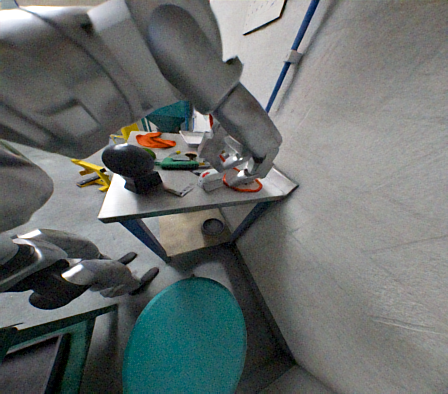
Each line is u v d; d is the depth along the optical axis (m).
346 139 0.293
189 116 1.548
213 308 0.372
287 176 0.450
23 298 0.692
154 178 0.356
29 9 0.054
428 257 0.221
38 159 1.652
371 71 0.242
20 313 0.651
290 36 0.364
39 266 0.294
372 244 0.284
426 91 0.197
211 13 0.068
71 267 0.337
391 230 0.255
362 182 0.281
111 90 0.072
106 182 1.360
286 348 0.644
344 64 0.274
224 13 0.625
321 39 0.302
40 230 0.400
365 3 0.235
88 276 0.334
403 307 0.258
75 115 0.059
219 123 0.124
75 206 1.191
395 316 0.271
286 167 0.455
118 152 0.259
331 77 0.298
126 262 0.884
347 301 0.351
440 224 0.206
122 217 0.289
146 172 0.311
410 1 0.196
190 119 1.704
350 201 0.306
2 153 0.062
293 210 0.460
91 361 0.576
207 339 0.324
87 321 0.549
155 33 0.069
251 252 0.804
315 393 0.449
